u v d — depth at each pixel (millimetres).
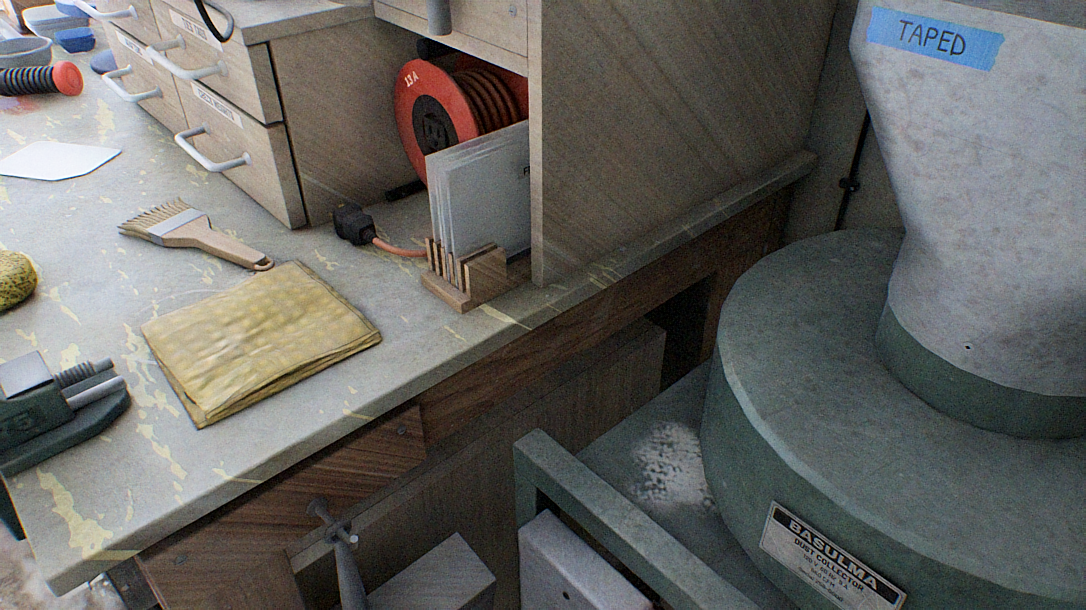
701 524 588
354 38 670
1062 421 457
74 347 587
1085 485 438
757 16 683
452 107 646
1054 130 386
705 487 616
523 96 678
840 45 790
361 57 684
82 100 998
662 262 769
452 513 803
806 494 453
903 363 503
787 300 585
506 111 676
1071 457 455
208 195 785
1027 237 407
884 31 431
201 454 498
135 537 451
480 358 602
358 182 743
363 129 720
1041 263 406
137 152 869
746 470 506
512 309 625
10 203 773
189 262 683
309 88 663
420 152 720
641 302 777
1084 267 392
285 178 690
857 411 487
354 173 735
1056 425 460
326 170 712
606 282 677
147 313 622
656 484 620
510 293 644
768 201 871
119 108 975
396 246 705
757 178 814
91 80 1057
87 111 967
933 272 459
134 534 450
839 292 593
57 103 989
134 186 802
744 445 500
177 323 589
